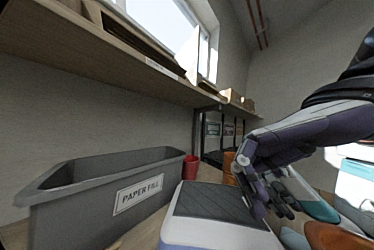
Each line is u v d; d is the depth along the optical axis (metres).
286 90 1.200
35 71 0.305
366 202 0.325
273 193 0.193
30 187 0.177
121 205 0.222
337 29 1.023
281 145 0.135
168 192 0.303
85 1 0.342
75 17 0.168
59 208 0.175
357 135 0.101
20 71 0.294
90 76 0.328
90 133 0.363
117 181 0.213
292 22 1.202
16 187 0.296
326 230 0.131
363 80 0.103
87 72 0.306
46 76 0.314
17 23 0.185
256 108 1.398
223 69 1.005
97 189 0.196
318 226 0.132
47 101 0.315
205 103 0.512
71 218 0.183
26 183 0.303
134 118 0.444
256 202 0.109
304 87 1.111
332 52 1.024
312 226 0.130
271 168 0.154
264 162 0.158
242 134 1.441
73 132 0.342
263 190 0.101
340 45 1.001
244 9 1.066
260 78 1.394
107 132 0.389
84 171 0.305
